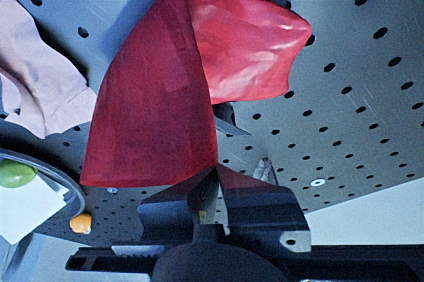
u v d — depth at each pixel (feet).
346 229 2.156
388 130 1.117
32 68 0.898
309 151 1.261
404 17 0.733
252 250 0.292
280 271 0.255
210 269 0.232
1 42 0.844
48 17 0.774
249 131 1.159
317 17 0.743
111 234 2.429
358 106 1.012
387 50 0.817
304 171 1.409
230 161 1.359
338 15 0.736
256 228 0.281
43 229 2.389
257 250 0.289
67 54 0.875
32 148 1.335
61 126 1.141
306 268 0.291
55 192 1.628
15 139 1.277
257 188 0.314
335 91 0.957
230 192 0.323
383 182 1.470
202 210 0.408
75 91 0.926
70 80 0.893
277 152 1.279
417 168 1.343
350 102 0.997
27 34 0.786
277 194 0.295
